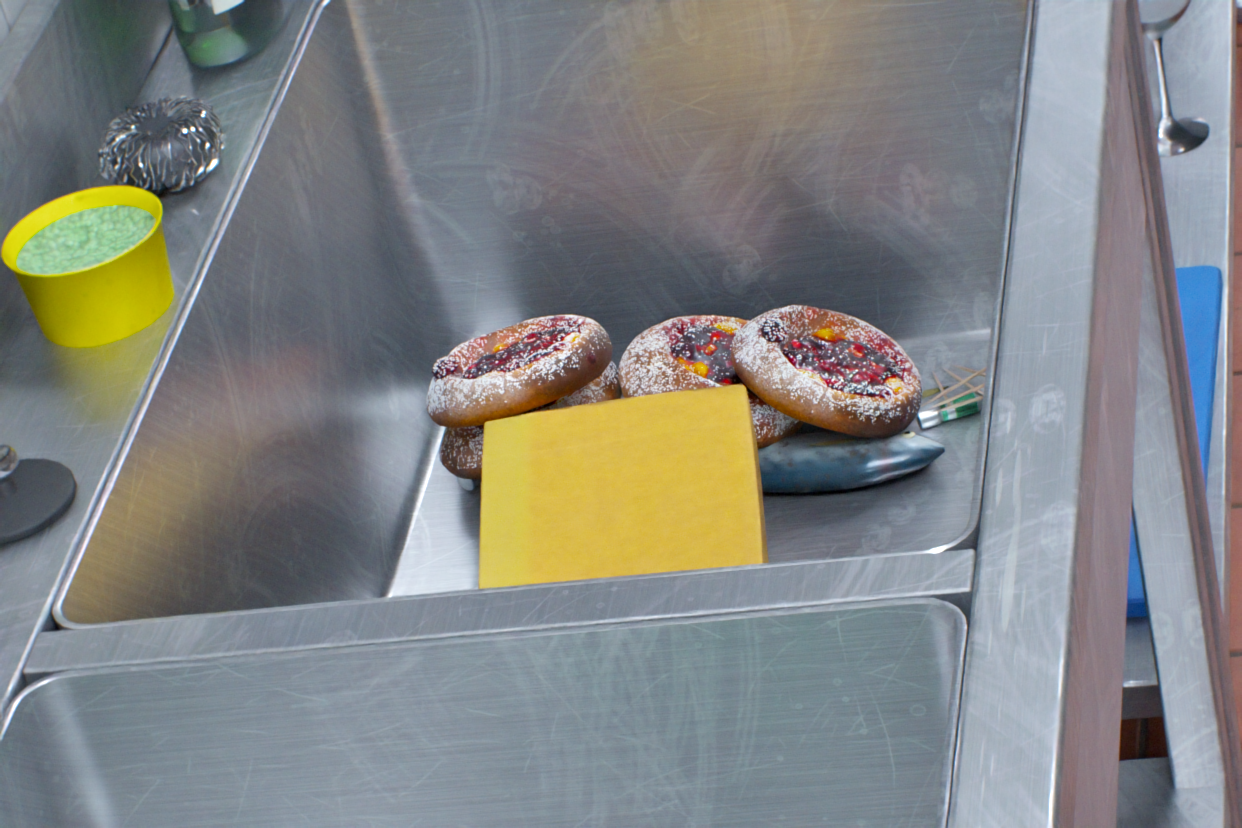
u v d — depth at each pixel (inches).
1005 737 57.48
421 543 85.99
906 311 88.22
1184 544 91.24
